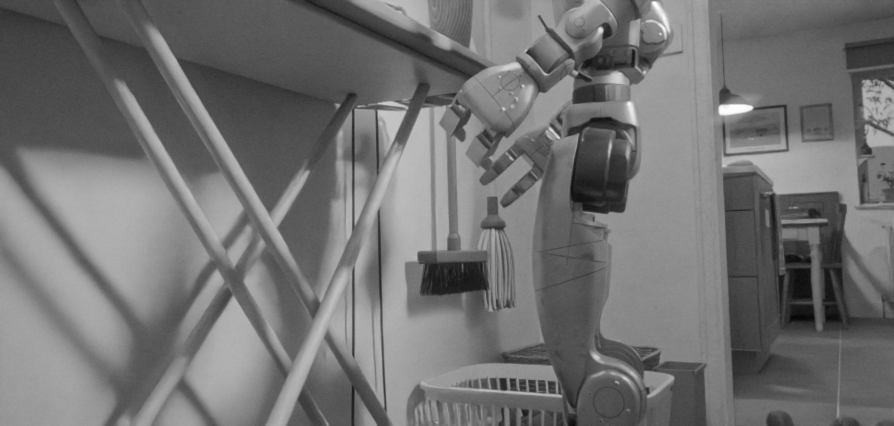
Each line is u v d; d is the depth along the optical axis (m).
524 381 2.045
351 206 1.542
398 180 1.712
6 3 0.854
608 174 0.978
